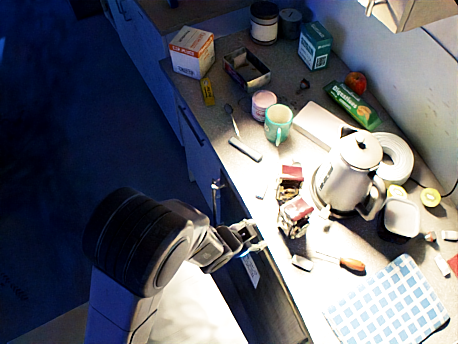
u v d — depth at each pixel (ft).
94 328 1.420
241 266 4.831
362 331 2.775
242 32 4.167
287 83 3.760
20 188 8.010
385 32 2.787
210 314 3.117
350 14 3.120
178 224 1.055
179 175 7.087
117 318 1.287
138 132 7.668
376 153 2.523
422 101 2.743
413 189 3.008
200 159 5.272
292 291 3.082
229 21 4.673
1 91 9.290
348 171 2.645
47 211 7.622
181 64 4.022
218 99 3.922
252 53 3.802
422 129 2.898
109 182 7.451
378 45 2.966
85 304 3.450
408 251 2.861
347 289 2.941
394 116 3.231
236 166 3.606
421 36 2.410
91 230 1.116
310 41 3.434
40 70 9.153
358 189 2.757
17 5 10.665
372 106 3.392
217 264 1.917
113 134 7.820
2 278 7.397
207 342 3.048
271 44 3.994
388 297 2.787
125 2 5.682
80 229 7.275
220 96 3.928
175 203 1.384
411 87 2.803
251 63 3.950
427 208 2.912
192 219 1.290
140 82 8.121
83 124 8.133
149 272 1.039
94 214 1.112
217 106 3.895
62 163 7.923
